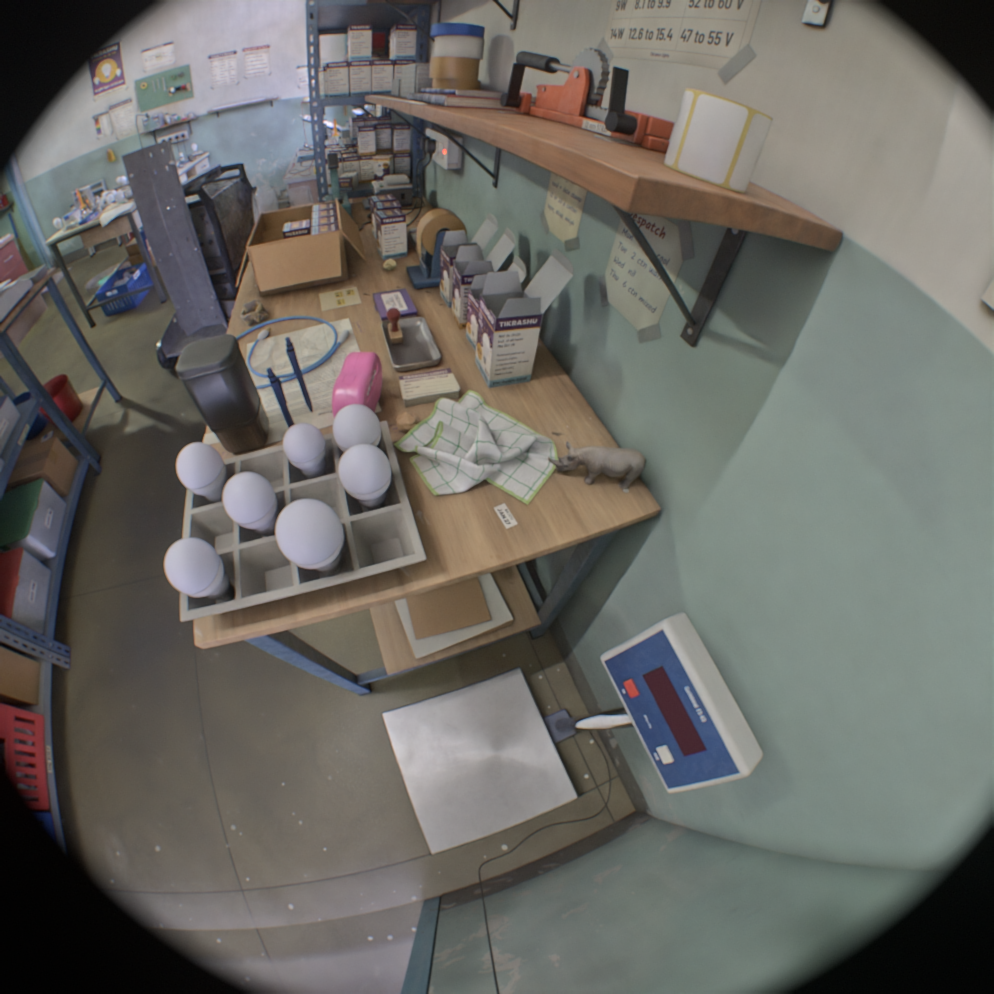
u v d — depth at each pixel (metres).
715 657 0.490
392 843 0.744
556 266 0.548
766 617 0.395
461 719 0.918
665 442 0.507
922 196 0.155
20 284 0.736
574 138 0.230
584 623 0.910
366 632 1.103
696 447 0.455
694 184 0.167
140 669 0.866
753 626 0.416
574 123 0.321
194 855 0.582
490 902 0.575
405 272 0.876
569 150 0.186
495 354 0.589
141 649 0.904
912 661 0.228
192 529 0.378
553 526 0.495
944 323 0.174
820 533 0.315
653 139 0.255
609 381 0.593
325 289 0.799
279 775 0.799
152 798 0.643
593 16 0.333
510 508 0.504
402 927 0.594
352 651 1.060
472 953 0.383
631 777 0.841
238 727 0.852
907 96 0.125
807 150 0.217
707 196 0.169
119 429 1.413
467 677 1.064
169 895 0.472
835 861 0.276
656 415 0.511
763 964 0.176
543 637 1.166
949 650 0.196
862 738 0.272
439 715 0.917
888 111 0.144
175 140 2.479
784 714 0.376
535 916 0.472
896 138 0.150
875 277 0.212
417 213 1.176
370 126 1.135
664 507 0.541
